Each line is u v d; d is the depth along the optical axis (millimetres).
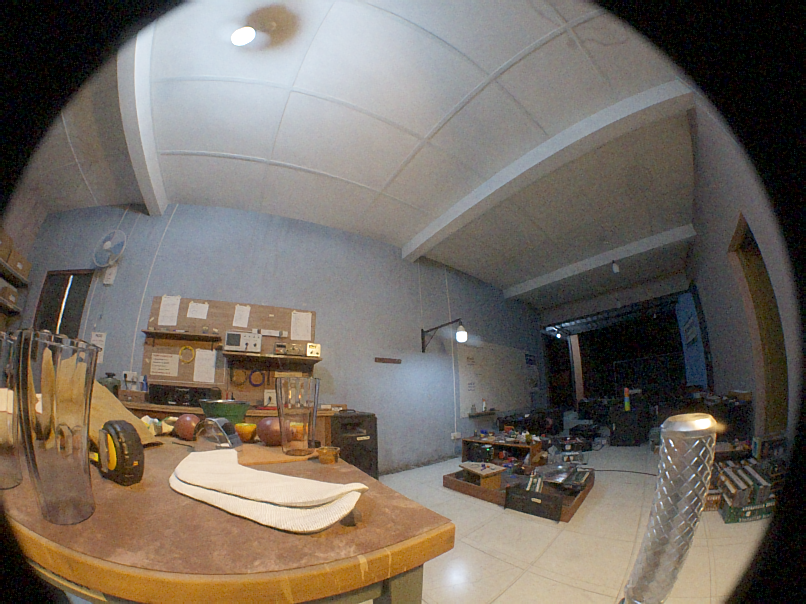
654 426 2547
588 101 697
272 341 2292
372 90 1046
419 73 886
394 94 1088
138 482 146
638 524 715
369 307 2970
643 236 2038
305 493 187
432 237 2821
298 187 2060
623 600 88
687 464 80
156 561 63
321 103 1120
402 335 3173
